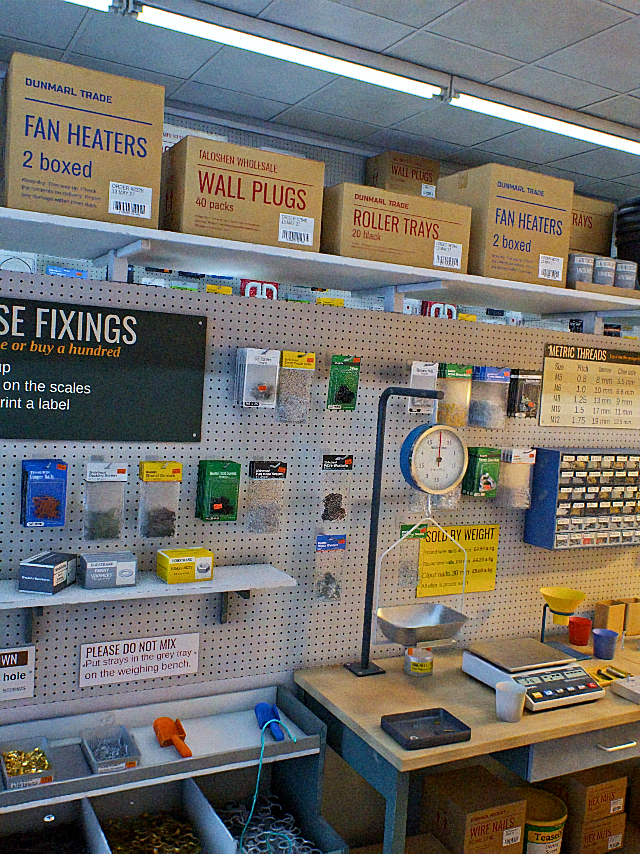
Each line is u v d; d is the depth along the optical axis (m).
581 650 2.885
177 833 2.190
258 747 2.131
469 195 2.472
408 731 2.124
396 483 2.639
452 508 2.758
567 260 2.564
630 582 3.218
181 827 2.232
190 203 1.964
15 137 1.765
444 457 2.250
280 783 2.442
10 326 2.028
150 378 2.210
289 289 4.811
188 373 2.260
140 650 2.270
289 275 2.496
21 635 2.117
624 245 2.915
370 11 3.171
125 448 2.204
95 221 1.852
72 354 2.106
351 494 2.561
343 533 2.560
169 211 2.065
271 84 4.060
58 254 2.344
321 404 2.481
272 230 2.071
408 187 4.825
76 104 1.818
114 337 2.154
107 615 2.221
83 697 2.210
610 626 3.030
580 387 2.985
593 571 3.112
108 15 3.367
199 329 2.264
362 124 4.608
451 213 2.335
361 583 2.609
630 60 3.480
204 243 1.980
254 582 2.211
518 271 2.469
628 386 3.105
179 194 1.992
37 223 1.811
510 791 2.600
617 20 3.113
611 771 2.865
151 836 2.185
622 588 3.199
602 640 2.794
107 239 1.986
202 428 2.304
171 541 2.290
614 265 2.672
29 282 2.049
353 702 2.299
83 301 2.116
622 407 3.100
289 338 2.409
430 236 2.306
